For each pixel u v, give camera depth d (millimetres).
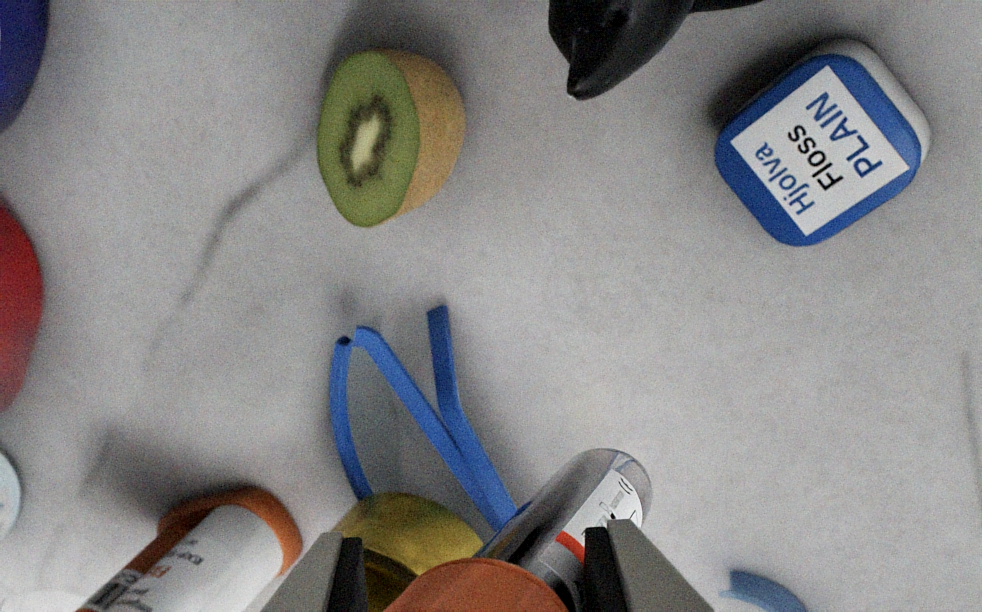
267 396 511
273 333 484
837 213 305
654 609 85
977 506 350
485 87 362
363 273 436
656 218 355
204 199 461
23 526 720
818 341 348
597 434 417
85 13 439
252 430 531
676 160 340
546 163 365
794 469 379
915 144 285
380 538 414
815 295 340
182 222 476
